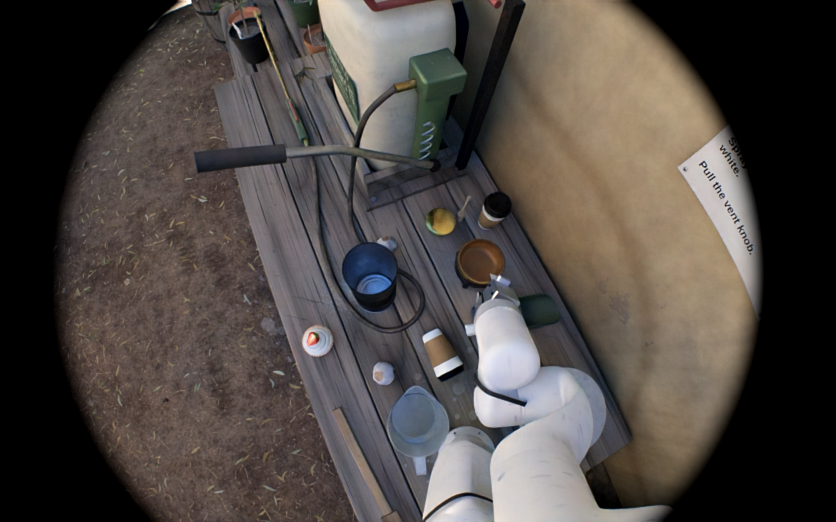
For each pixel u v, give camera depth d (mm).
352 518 1221
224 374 1364
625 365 640
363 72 527
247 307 1457
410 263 773
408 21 455
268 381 1368
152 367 1349
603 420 601
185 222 1563
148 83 1852
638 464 695
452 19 480
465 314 743
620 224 523
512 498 220
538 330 739
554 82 528
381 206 810
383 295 581
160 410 1298
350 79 589
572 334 740
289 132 870
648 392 595
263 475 1252
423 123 595
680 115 347
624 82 404
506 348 369
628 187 477
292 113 859
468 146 741
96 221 1547
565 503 195
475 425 673
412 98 586
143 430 1266
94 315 1399
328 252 772
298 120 801
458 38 574
